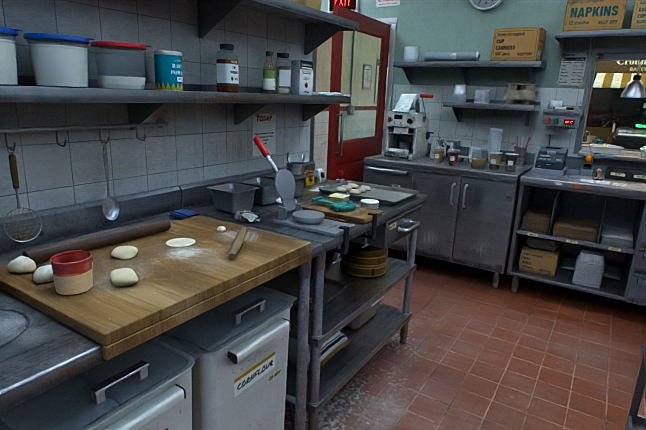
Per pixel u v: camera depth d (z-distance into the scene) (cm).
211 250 139.4
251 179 217.8
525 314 309.4
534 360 254.8
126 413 105.0
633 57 328.0
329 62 550.9
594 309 320.7
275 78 230.7
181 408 120.2
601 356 261.5
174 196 193.6
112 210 165.8
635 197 286.1
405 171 363.7
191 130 199.6
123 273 111.1
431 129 417.0
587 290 311.4
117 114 169.0
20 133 142.6
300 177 225.3
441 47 397.9
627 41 326.1
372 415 206.3
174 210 194.9
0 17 132.9
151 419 107.0
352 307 200.1
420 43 407.2
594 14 311.8
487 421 205.1
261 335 141.2
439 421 204.2
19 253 139.4
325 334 177.1
